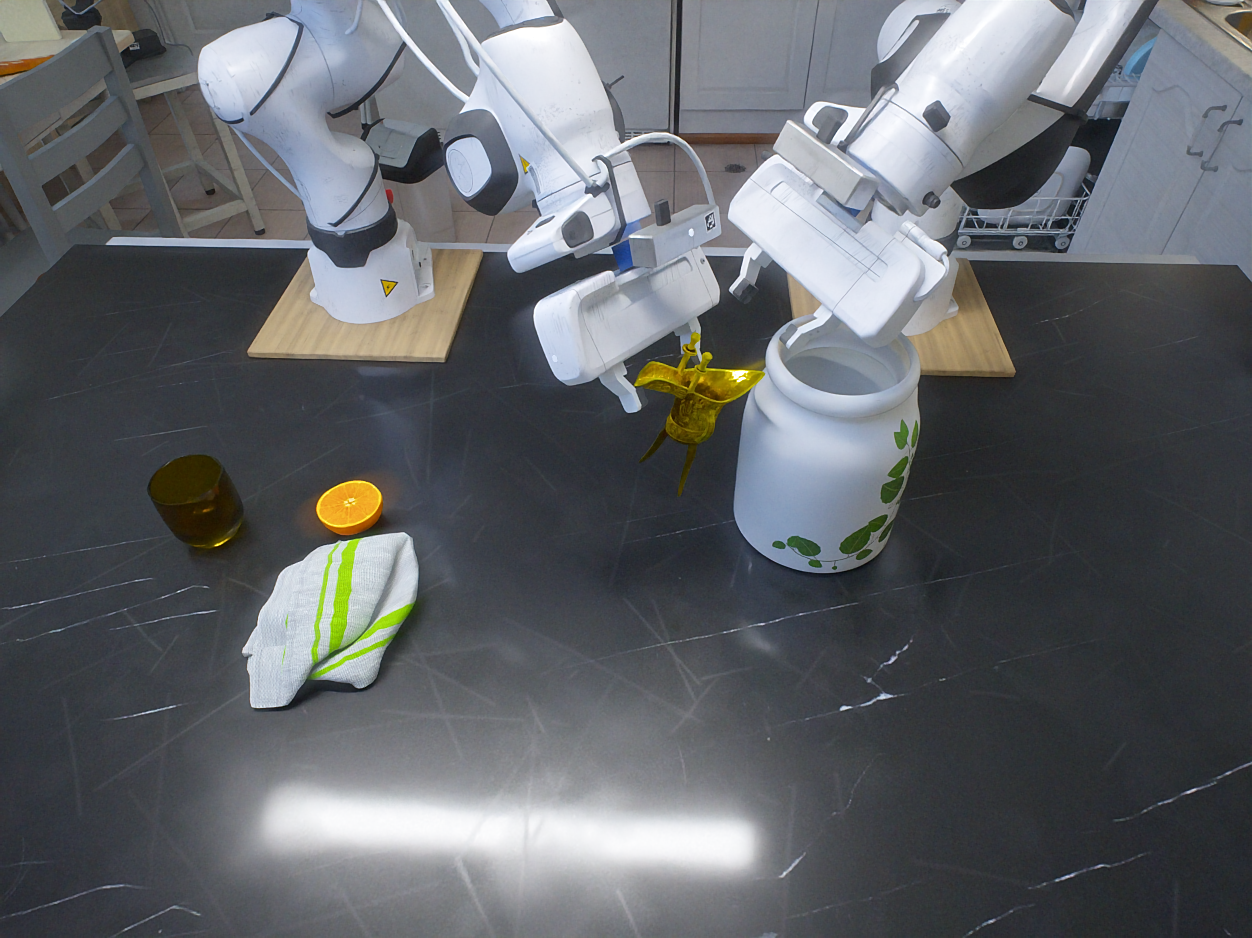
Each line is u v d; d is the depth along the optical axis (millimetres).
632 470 981
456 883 660
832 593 850
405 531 921
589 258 1318
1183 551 879
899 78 668
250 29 924
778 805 698
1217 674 776
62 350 1173
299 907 649
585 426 1038
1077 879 652
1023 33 589
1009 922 632
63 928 642
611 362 677
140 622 843
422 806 704
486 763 729
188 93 3955
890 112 630
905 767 719
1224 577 855
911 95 623
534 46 622
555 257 636
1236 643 799
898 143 624
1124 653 794
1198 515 914
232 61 904
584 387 1092
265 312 1229
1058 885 649
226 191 2999
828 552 839
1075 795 699
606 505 943
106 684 793
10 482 989
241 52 908
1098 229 2134
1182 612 825
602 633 822
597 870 664
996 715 752
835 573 868
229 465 1001
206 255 1348
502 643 816
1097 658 791
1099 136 2629
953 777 712
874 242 649
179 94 3949
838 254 667
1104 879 652
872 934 628
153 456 1015
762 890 651
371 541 843
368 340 1155
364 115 3555
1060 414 1035
